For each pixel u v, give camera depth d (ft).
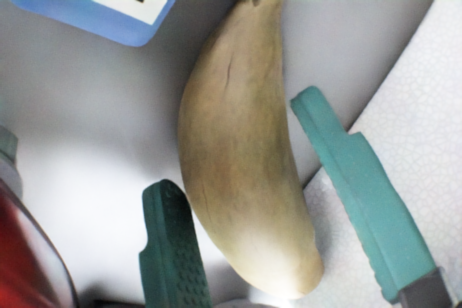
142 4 0.226
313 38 0.402
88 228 0.461
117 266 0.554
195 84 0.319
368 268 0.474
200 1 0.311
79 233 0.460
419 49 0.452
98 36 0.291
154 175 0.449
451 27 0.398
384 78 0.519
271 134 0.317
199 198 0.367
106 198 0.438
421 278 0.188
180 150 0.358
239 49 0.295
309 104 0.320
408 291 0.188
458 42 0.388
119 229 0.491
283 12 0.358
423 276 0.188
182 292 0.315
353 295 0.483
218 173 0.331
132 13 0.228
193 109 0.324
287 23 0.371
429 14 0.436
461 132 0.382
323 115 0.306
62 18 0.210
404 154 0.461
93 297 0.594
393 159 0.476
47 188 0.382
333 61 0.444
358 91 0.512
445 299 0.168
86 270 0.526
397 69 0.487
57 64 0.289
